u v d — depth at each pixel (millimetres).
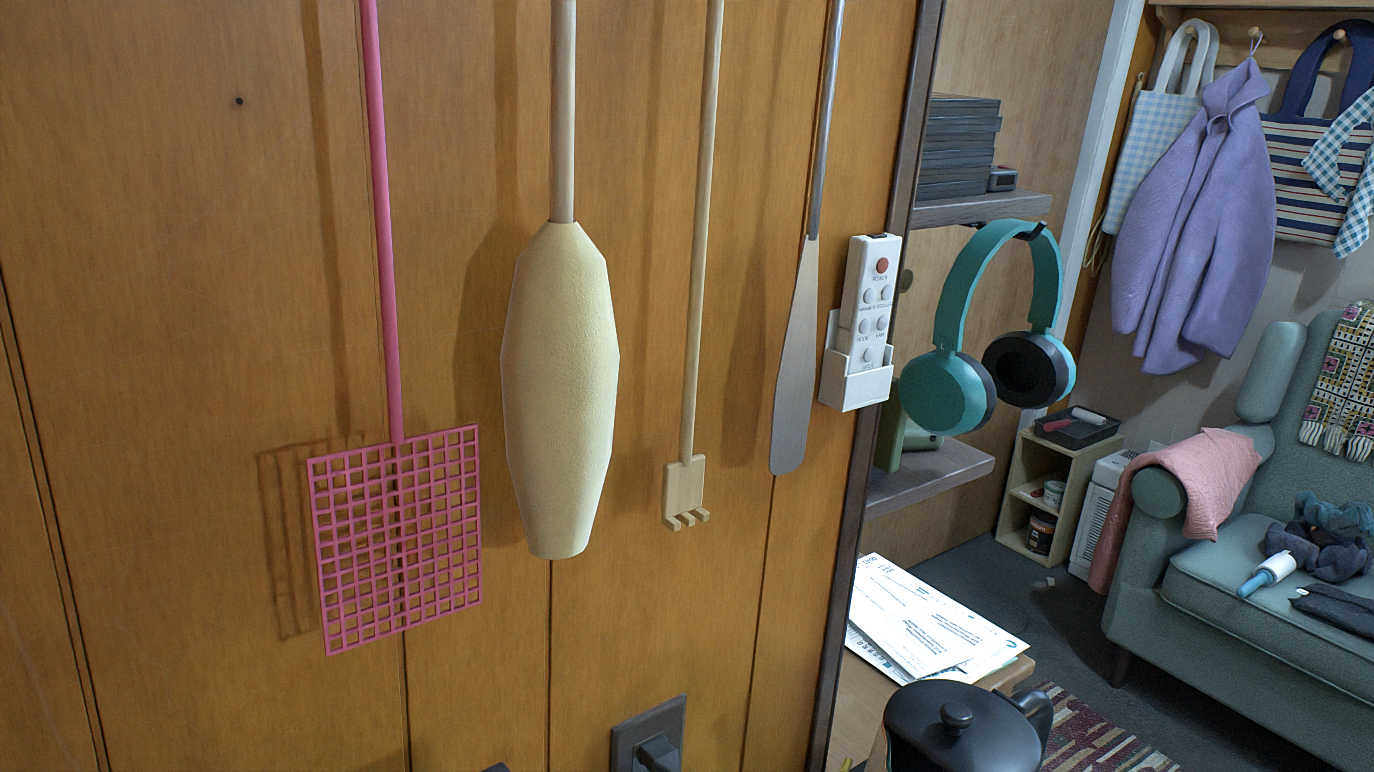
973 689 735
